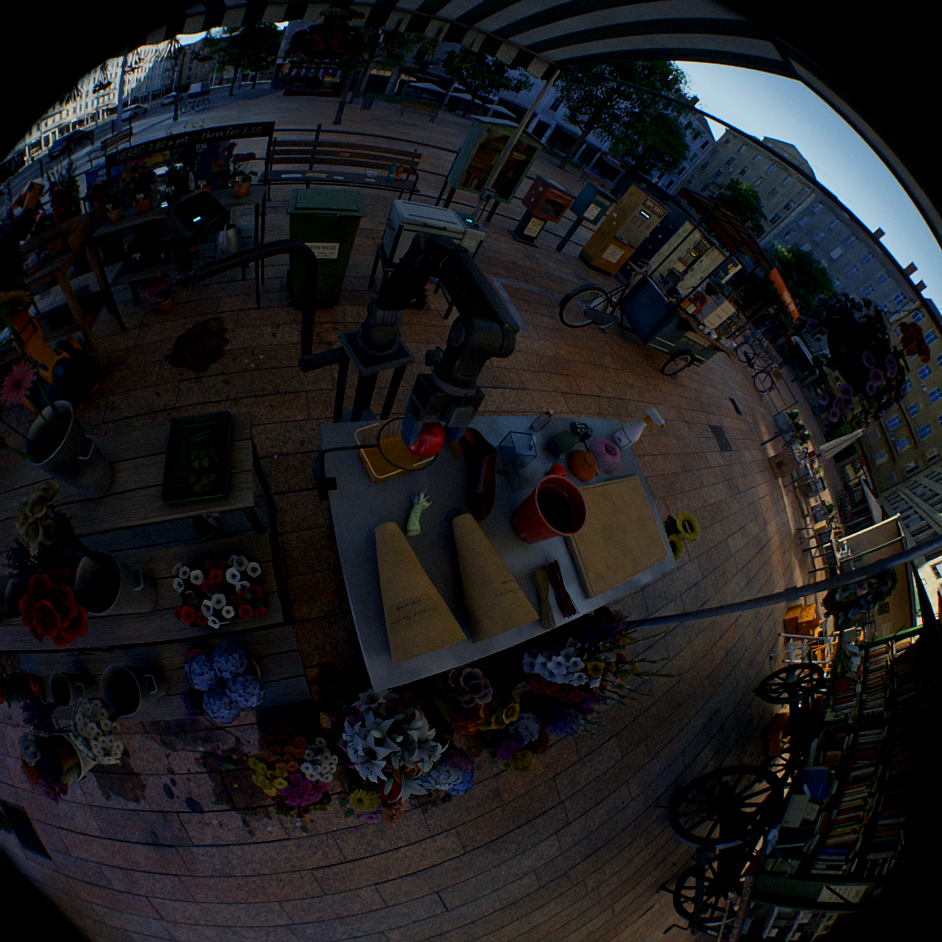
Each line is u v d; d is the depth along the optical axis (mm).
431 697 1247
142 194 701
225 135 752
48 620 263
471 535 786
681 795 1667
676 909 981
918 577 902
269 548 962
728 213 1745
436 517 853
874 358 329
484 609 691
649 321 3056
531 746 1162
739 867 921
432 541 826
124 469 629
